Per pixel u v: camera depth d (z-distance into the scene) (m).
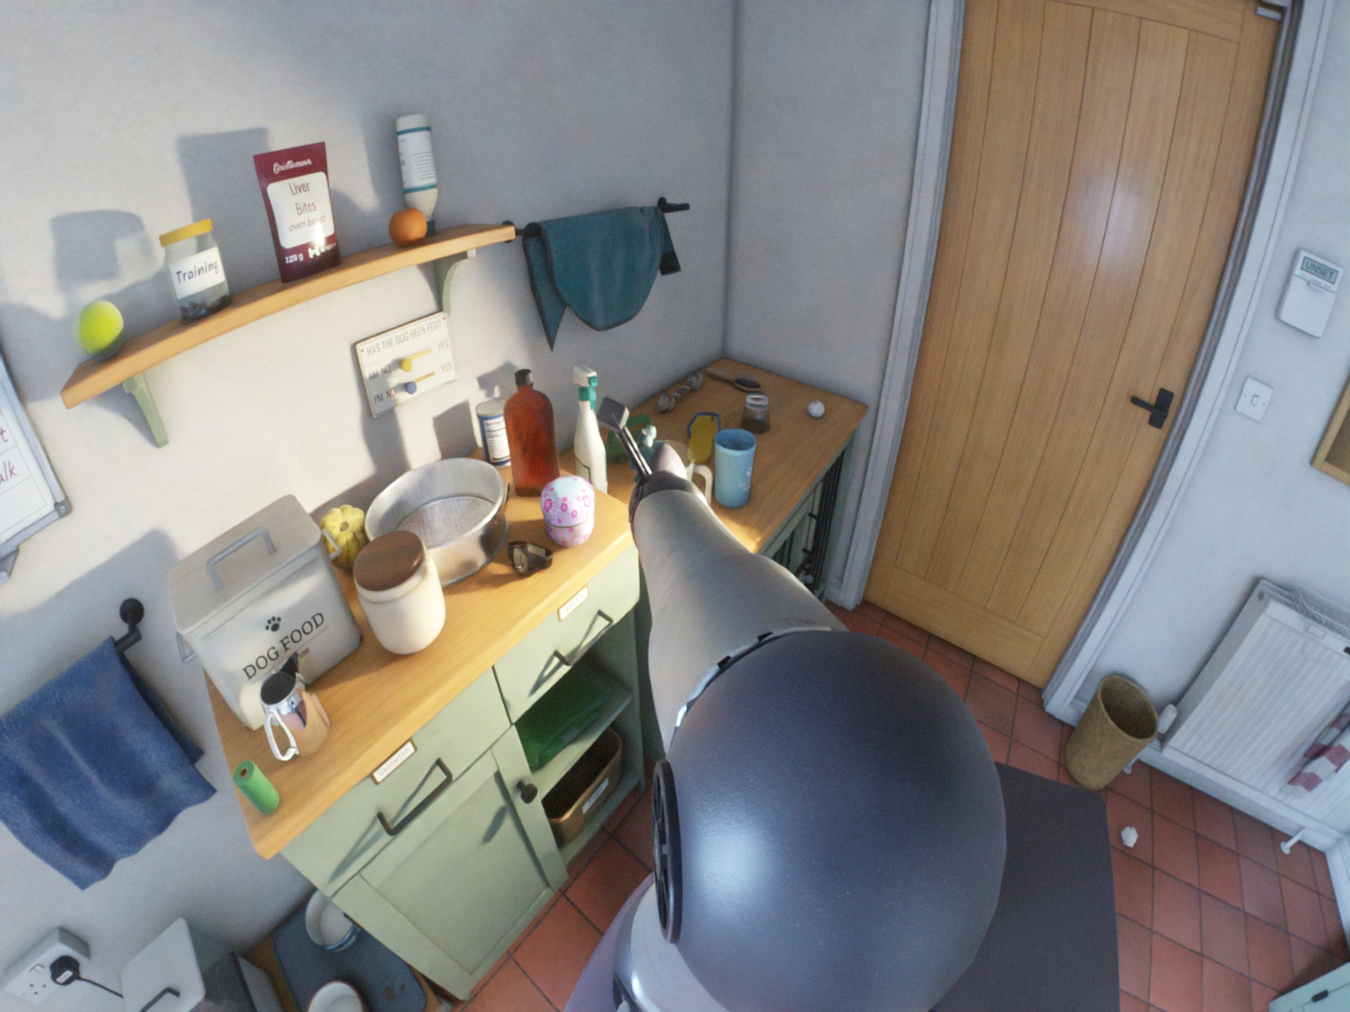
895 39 1.065
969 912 0.079
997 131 1.058
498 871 0.857
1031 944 0.136
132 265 0.439
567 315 1.184
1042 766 1.348
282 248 0.550
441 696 0.598
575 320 1.211
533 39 0.838
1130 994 0.781
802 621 0.152
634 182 1.215
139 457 0.513
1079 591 1.368
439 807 0.667
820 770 0.091
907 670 0.109
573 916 1.104
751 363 1.811
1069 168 0.978
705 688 0.149
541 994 0.952
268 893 0.836
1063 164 0.984
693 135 1.335
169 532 0.576
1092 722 1.221
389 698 0.579
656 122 1.200
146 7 0.332
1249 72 0.584
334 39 0.558
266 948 0.815
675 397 1.507
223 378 0.600
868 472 1.653
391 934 0.635
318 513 0.803
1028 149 1.027
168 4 0.352
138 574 0.541
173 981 0.504
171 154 0.435
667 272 1.289
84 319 0.352
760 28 1.266
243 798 0.442
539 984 0.969
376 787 0.557
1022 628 1.553
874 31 1.087
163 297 0.489
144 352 0.399
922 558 1.731
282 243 0.547
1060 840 0.164
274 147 0.553
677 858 0.100
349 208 0.688
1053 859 0.159
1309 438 0.716
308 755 0.498
